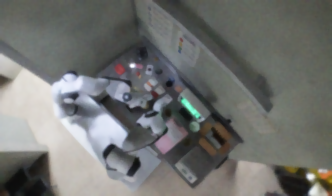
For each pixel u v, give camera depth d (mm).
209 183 2252
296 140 819
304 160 842
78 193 2094
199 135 1573
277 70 667
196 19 894
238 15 645
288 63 587
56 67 1236
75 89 991
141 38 1823
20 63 897
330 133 568
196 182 1460
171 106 1629
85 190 2118
